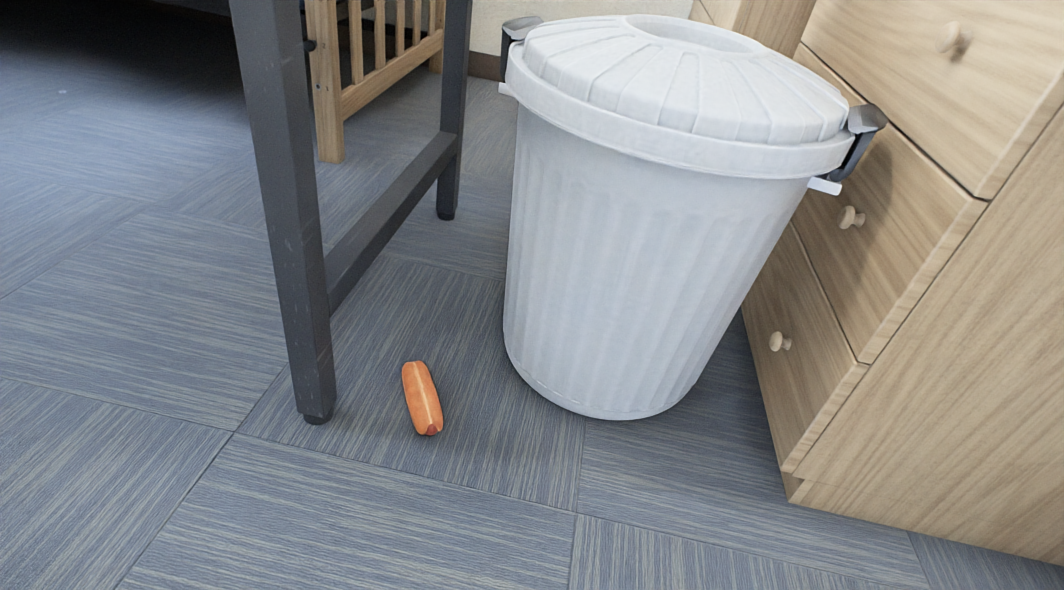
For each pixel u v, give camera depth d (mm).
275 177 577
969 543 825
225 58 2015
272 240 627
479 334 1033
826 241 813
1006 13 542
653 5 2042
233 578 636
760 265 753
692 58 618
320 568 659
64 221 1113
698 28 764
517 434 862
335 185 1397
